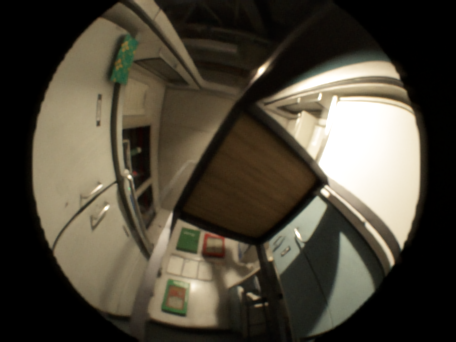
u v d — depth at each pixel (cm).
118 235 38.6
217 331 41.4
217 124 158.5
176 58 49.7
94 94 17.2
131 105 81.3
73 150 14.8
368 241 12.7
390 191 10.0
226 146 31.7
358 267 11.2
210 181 35.9
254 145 31.8
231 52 116.7
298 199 40.6
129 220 50.4
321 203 41.3
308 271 31.6
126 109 76.5
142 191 138.3
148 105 110.5
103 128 26.7
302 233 46.6
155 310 48.7
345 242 22.3
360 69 14.9
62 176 10.6
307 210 48.9
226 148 32.0
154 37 25.4
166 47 35.8
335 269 20.0
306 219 47.5
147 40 26.3
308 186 38.3
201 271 122.5
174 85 118.3
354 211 23.0
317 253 32.6
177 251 144.9
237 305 67.6
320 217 39.3
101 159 28.7
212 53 127.2
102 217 29.1
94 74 13.1
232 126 26.7
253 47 122.8
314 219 42.4
